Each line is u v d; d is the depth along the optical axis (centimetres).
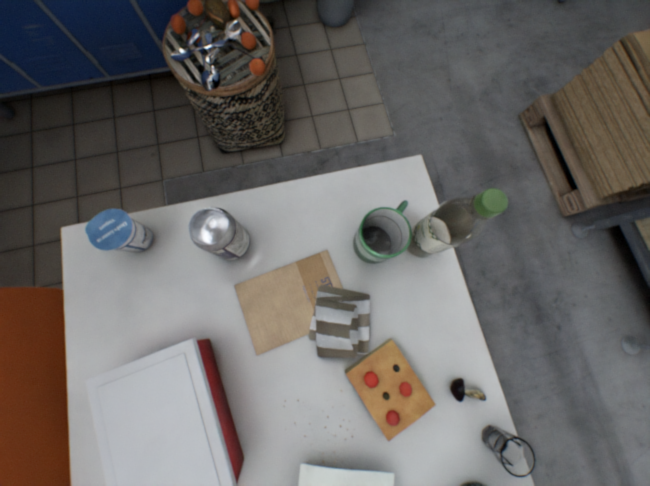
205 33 93.6
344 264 47.7
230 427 39.8
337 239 48.6
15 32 98.6
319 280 46.5
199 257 47.0
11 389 45.0
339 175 51.3
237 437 41.0
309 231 48.7
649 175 99.4
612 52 102.0
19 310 47.3
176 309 45.0
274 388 43.0
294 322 44.8
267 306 45.2
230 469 34.4
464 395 40.6
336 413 42.6
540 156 136.2
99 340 43.6
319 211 49.6
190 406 35.3
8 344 45.4
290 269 46.7
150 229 47.7
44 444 47.6
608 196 116.7
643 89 95.8
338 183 50.9
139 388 35.5
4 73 111.2
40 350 50.0
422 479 41.1
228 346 44.1
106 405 34.9
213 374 40.6
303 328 44.7
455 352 45.2
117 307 44.7
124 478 33.3
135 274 46.0
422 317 46.2
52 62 111.4
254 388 42.9
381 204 50.4
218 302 45.5
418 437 42.3
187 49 91.3
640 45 95.0
